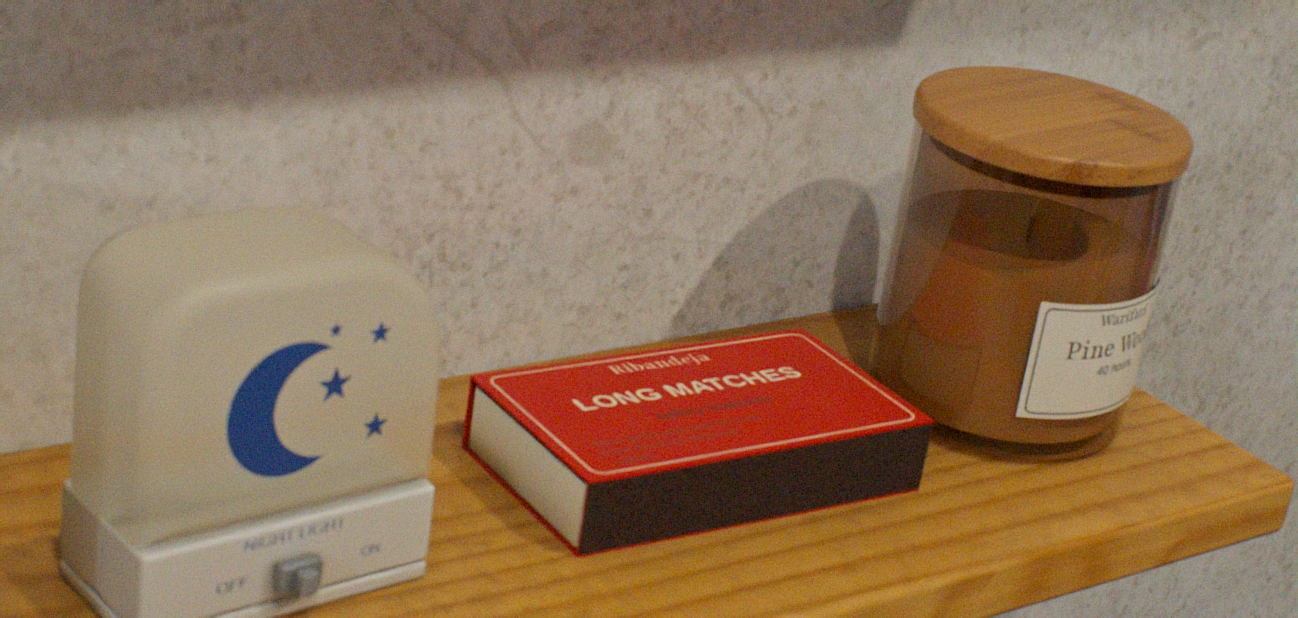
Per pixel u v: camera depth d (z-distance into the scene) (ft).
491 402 2.048
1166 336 2.898
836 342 2.429
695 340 2.385
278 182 2.039
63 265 1.946
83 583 1.776
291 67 2.000
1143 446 2.298
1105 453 2.271
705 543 2.000
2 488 1.918
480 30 2.101
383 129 2.082
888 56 2.416
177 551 1.707
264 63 1.983
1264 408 3.095
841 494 2.090
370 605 1.834
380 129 2.080
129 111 1.925
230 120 1.985
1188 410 2.991
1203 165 2.804
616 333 2.348
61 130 1.895
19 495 1.911
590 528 1.941
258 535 1.750
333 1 1.998
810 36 2.340
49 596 1.778
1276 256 2.971
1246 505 2.238
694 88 2.278
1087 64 2.604
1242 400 3.056
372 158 2.088
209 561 1.729
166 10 1.907
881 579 1.983
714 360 2.172
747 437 2.034
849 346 2.424
